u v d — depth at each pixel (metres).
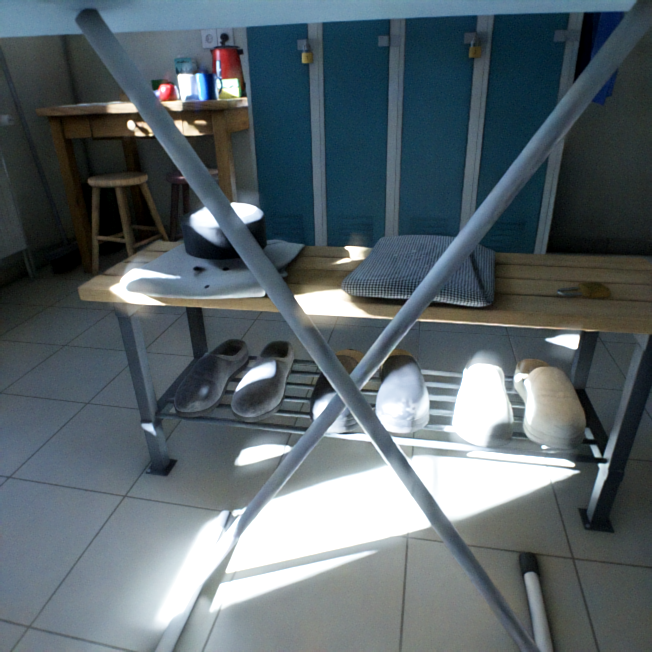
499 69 1.708
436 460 1.123
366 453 1.152
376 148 1.908
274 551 0.912
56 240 2.565
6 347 1.687
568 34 1.612
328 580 0.855
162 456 1.098
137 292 0.865
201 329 1.260
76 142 2.658
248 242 0.475
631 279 0.889
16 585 0.853
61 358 1.606
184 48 2.404
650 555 0.873
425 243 0.988
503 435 0.898
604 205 2.335
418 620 0.783
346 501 1.020
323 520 0.976
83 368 1.543
